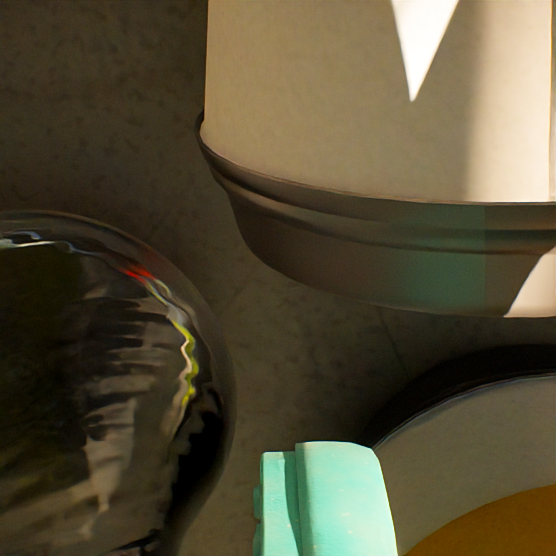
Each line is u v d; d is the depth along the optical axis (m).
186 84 0.152
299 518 0.092
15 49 0.148
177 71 0.151
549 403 0.155
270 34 0.099
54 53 0.148
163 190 0.159
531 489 0.142
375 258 0.100
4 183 0.156
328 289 0.107
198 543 0.188
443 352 0.175
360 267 0.102
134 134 0.154
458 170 0.092
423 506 0.150
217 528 0.187
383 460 0.161
